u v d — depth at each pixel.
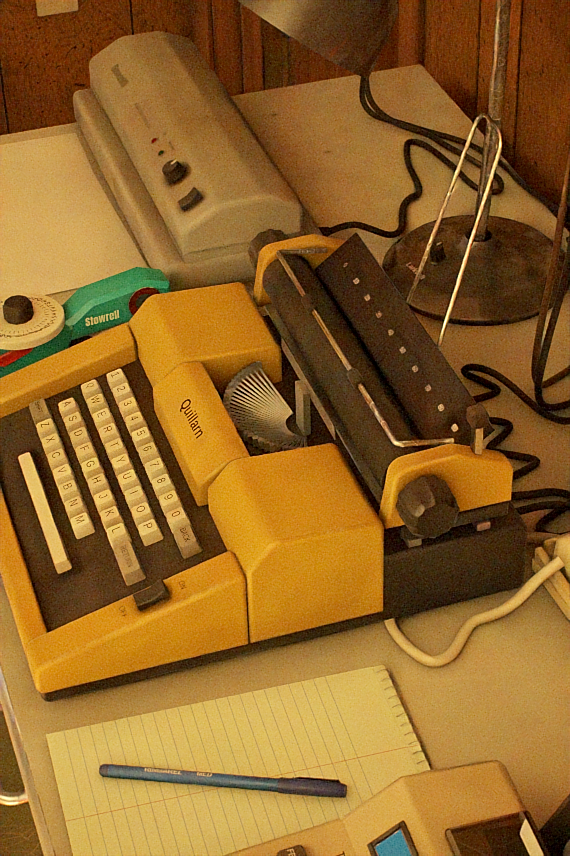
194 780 1.139
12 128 3.134
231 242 1.577
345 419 1.265
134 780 1.149
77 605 1.230
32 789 1.156
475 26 1.900
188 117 1.681
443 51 2.004
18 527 1.305
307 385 1.314
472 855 1.001
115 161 1.722
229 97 1.748
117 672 1.199
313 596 1.215
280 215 1.577
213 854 1.100
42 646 1.189
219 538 1.242
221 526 1.234
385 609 1.248
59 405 1.382
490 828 1.016
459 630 1.249
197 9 3.062
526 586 1.252
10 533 1.289
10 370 1.477
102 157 1.744
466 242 1.593
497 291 1.560
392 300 1.346
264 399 1.368
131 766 1.148
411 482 1.185
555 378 1.484
